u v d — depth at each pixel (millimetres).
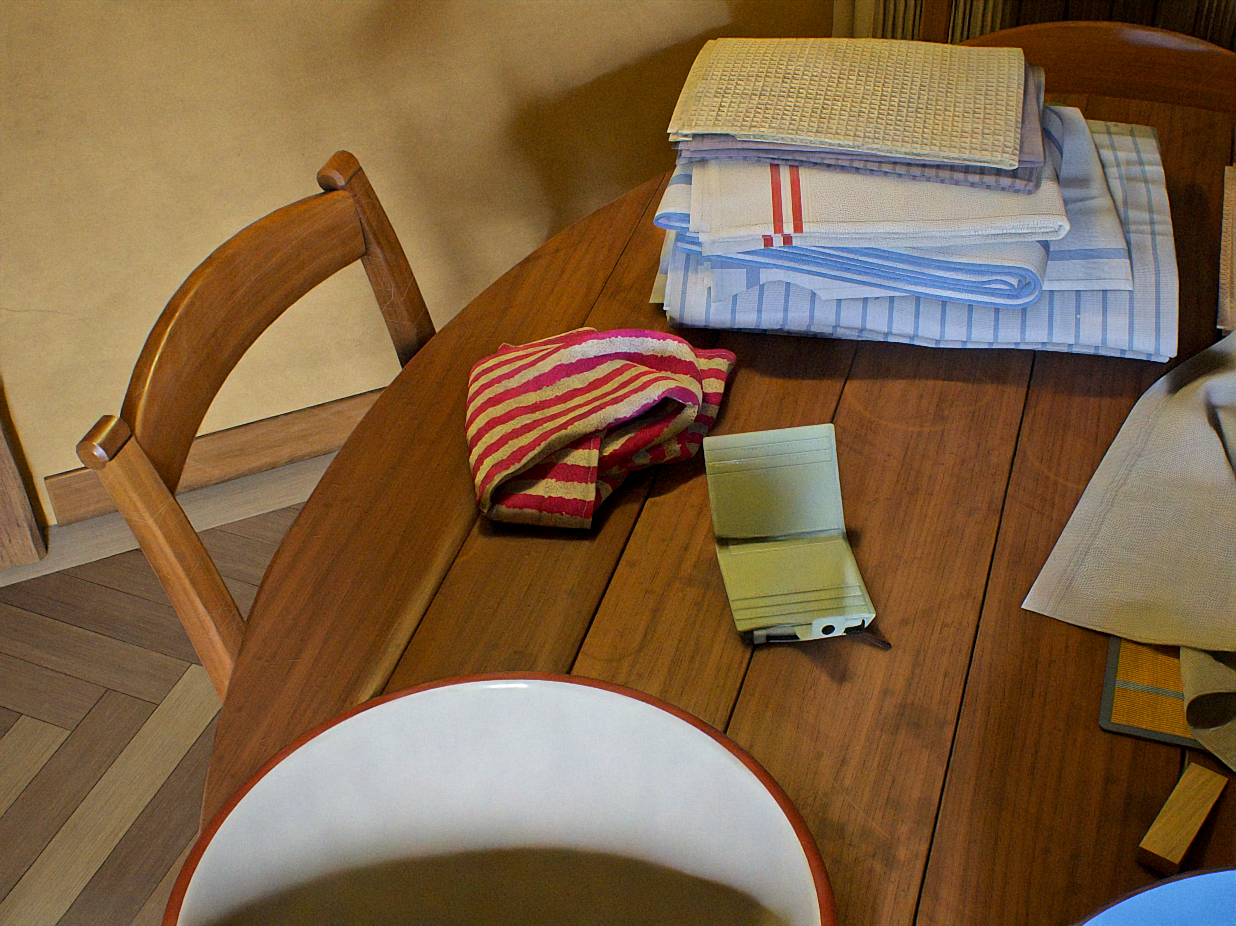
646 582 1292
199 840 901
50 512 2471
